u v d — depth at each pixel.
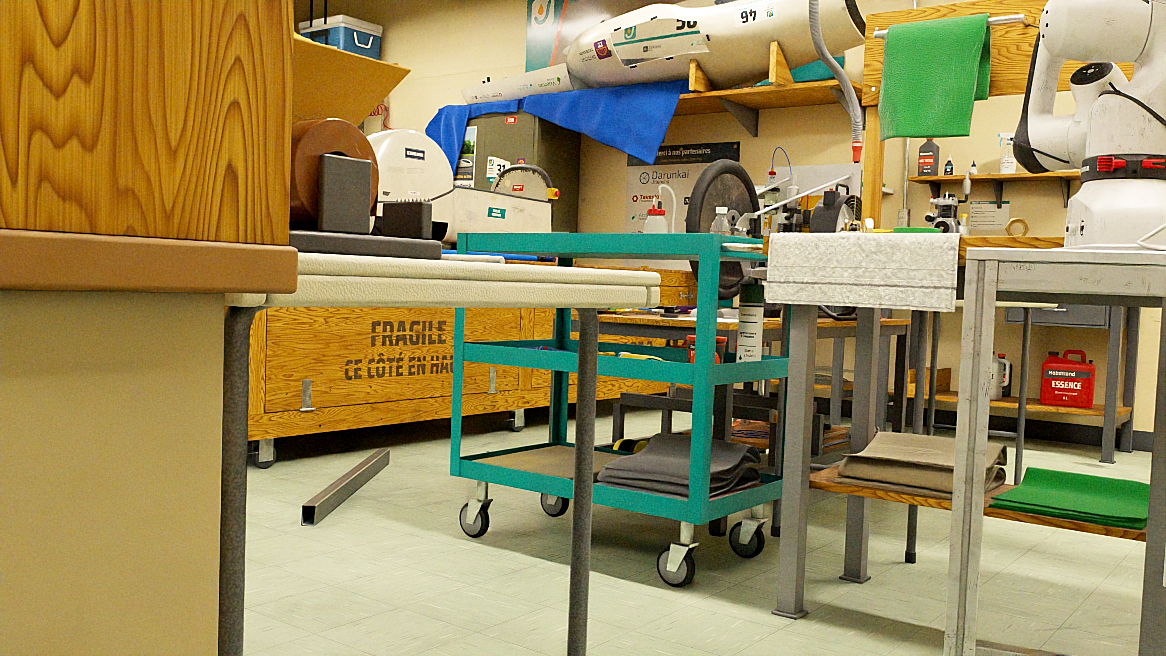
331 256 0.871
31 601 0.547
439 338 4.341
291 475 3.641
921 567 2.733
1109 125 1.444
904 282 2.045
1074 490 2.202
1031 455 4.755
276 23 0.629
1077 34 1.442
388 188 4.402
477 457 2.919
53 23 0.523
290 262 0.642
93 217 0.546
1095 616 2.366
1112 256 1.316
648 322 3.117
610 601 2.341
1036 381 5.311
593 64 6.190
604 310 3.337
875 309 2.537
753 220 3.689
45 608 0.553
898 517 3.332
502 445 4.470
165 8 0.571
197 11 0.586
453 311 4.399
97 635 0.577
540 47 7.238
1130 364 4.954
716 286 2.353
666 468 2.577
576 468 1.292
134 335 0.584
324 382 3.870
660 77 6.038
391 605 2.254
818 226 3.668
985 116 5.439
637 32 6.737
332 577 2.444
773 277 2.218
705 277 2.341
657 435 2.835
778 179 4.169
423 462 3.992
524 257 5.034
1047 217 5.264
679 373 2.392
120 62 0.552
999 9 2.420
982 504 1.383
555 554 2.725
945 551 2.913
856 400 2.564
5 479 0.532
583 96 6.371
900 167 5.718
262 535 2.805
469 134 6.969
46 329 0.544
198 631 0.629
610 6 6.862
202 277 0.594
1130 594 2.555
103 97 0.546
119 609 0.587
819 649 2.080
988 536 3.116
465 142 6.992
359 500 3.282
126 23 0.553
